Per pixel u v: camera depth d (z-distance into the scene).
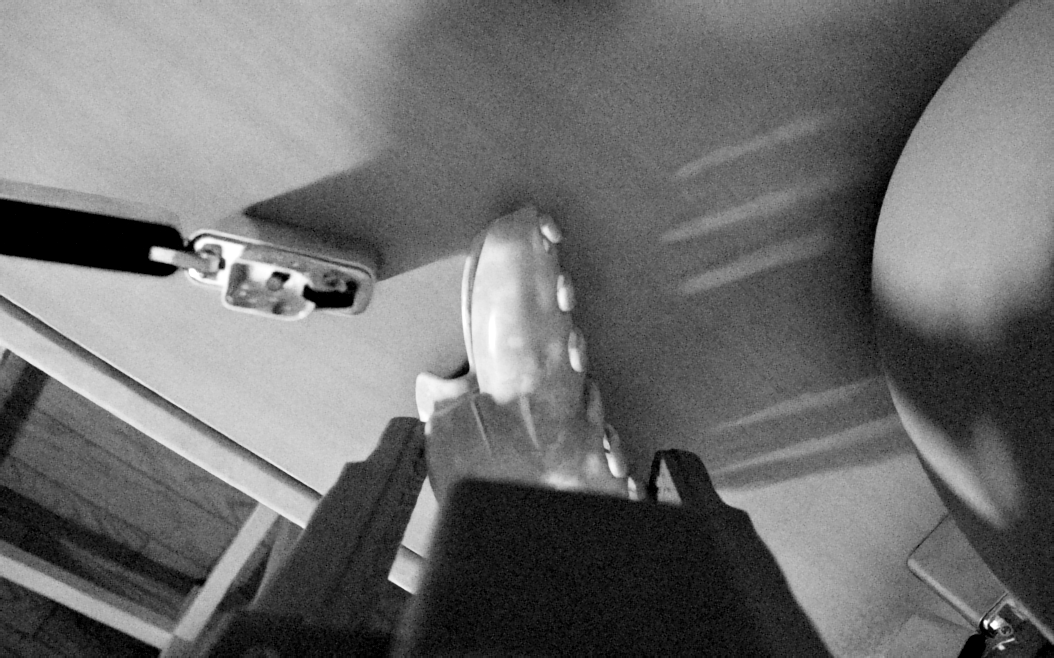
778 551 0.248
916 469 0.247
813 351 0.230
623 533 0.078
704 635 0.062
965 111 0.140
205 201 0.196
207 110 0.190
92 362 0.203
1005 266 0.116
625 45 0.199
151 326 0.202
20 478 1.014
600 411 0.181
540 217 0.182
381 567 0.144
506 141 0.202
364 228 0.203
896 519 0.251
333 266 0.168
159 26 0.183
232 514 1.068
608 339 0.221
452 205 0.204
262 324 0.206
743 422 0.234
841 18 0.205
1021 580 0.129
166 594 1.087
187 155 0.192
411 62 0.193
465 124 0.199
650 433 0.231
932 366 0.139
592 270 0.214
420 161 0.200
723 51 0.203
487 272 0.174
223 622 0.105
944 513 0.253
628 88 0.202
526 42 0.196
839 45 0.207
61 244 0.169
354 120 0.195
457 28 0.193
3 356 0.843
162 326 0.202
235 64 0.188
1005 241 0.117
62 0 0.179
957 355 0.129
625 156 0.207
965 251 0.127
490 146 0.201
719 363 0.227
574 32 0.197
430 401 0.208
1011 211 0.116
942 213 0.137
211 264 0.160
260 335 0.207
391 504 0.151
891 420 0.241
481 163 0.202
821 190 0.217
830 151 0.214
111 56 0.184
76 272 0.196
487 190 0.204
